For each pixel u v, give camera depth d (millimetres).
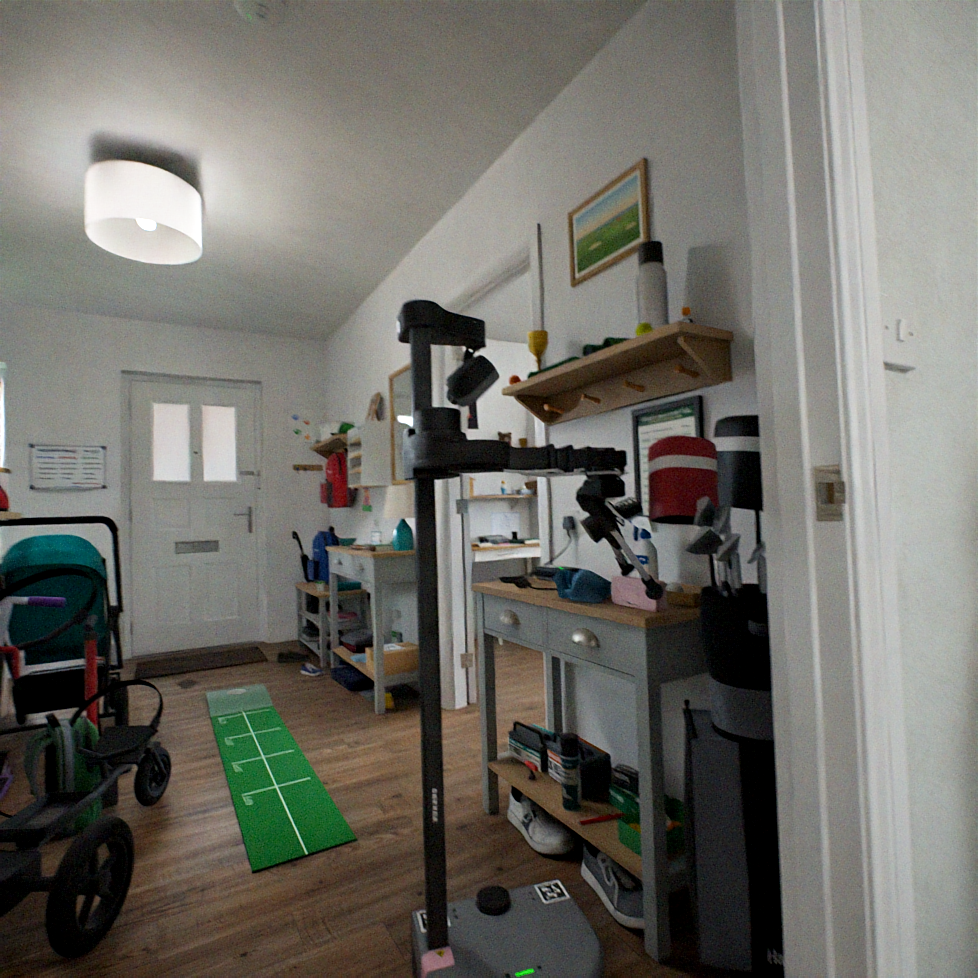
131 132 2170
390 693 2971
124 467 4199
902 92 770
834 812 658
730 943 1022
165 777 2061
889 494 667
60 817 1486
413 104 2077
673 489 1130
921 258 771
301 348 4785
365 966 1249
